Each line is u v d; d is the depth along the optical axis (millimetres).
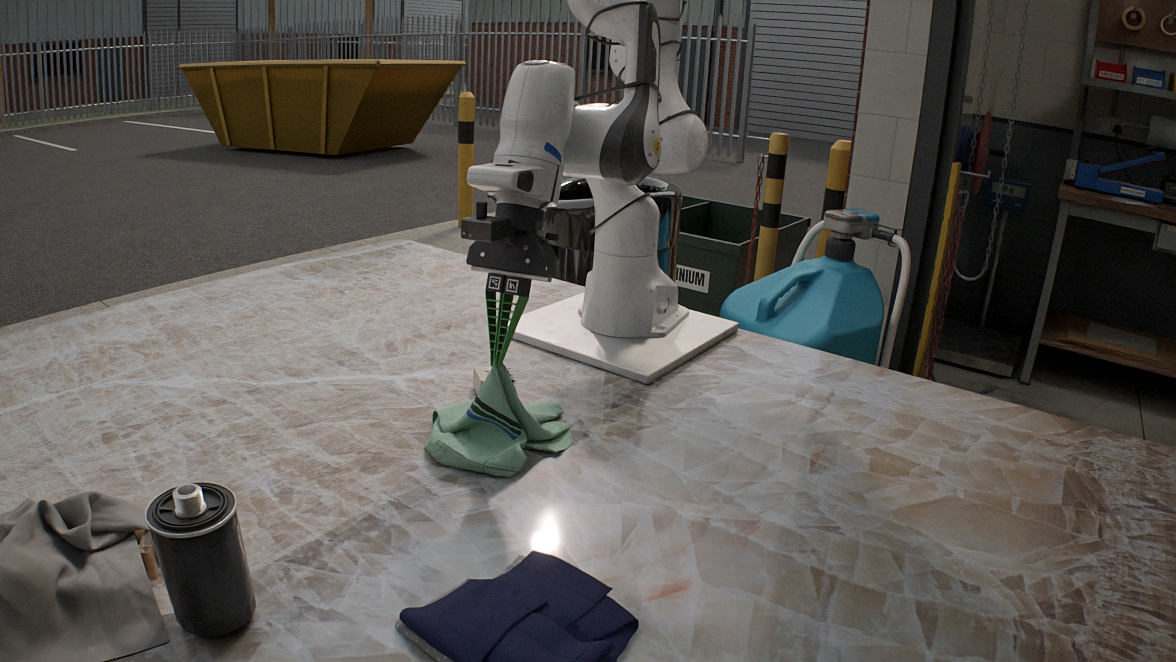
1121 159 3090
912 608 653
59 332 1146
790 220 3867
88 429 851
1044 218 3382
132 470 778
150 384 994
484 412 884
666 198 2115
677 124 1138
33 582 508
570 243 2107
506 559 705
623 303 1248
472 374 1116
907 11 2297
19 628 489
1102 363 3359
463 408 967
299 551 684
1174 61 2826
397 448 892
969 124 3423
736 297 2278
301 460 845
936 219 2475
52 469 752
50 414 873
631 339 1252
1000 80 3342
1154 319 3157
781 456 929
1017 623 626
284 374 1068
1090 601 649
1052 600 655
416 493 802
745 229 4034
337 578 653
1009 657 583
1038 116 3278
